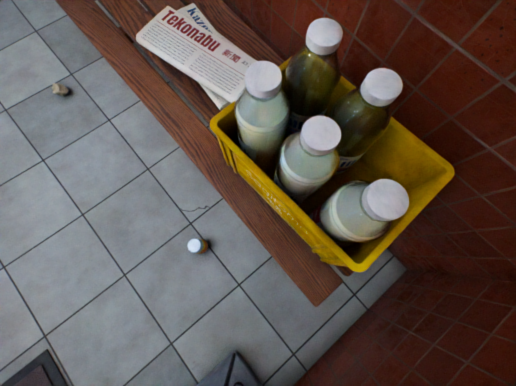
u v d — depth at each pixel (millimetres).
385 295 773
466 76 313
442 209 498
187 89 505
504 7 249
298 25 478
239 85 436
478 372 390
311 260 419
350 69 447
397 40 349
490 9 259
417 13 311
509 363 370
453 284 593
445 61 320
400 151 364
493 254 475
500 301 467
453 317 510
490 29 269
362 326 719
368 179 451
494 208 406
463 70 311
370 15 357
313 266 417
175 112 491
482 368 390
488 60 287
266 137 313
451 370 422
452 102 346
